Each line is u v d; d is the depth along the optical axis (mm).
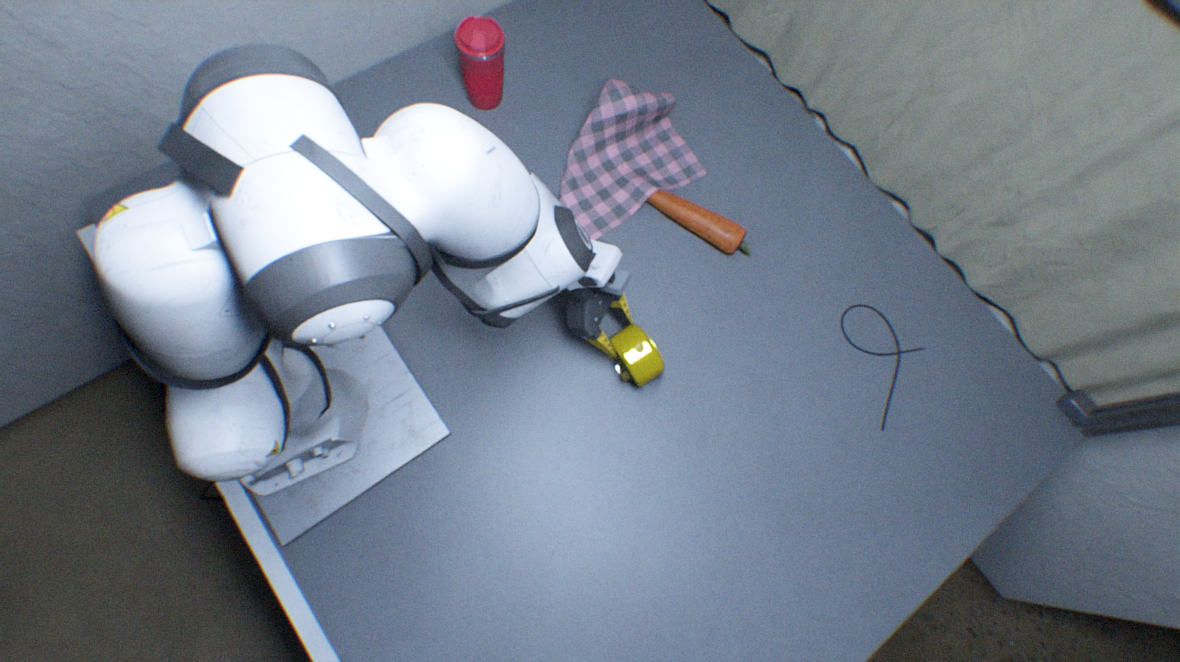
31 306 1309
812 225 1189
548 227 737
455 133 425
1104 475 1214
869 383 1093
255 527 912
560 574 934
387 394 980
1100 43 810
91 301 1405
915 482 1042
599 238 1129
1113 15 781
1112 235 924
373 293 380
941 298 1167
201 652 1481
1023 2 851
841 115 1227
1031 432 1096
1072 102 863
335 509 916
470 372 1021
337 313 372
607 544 956
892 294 1158
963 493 1045
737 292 1124
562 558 942
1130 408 1006
